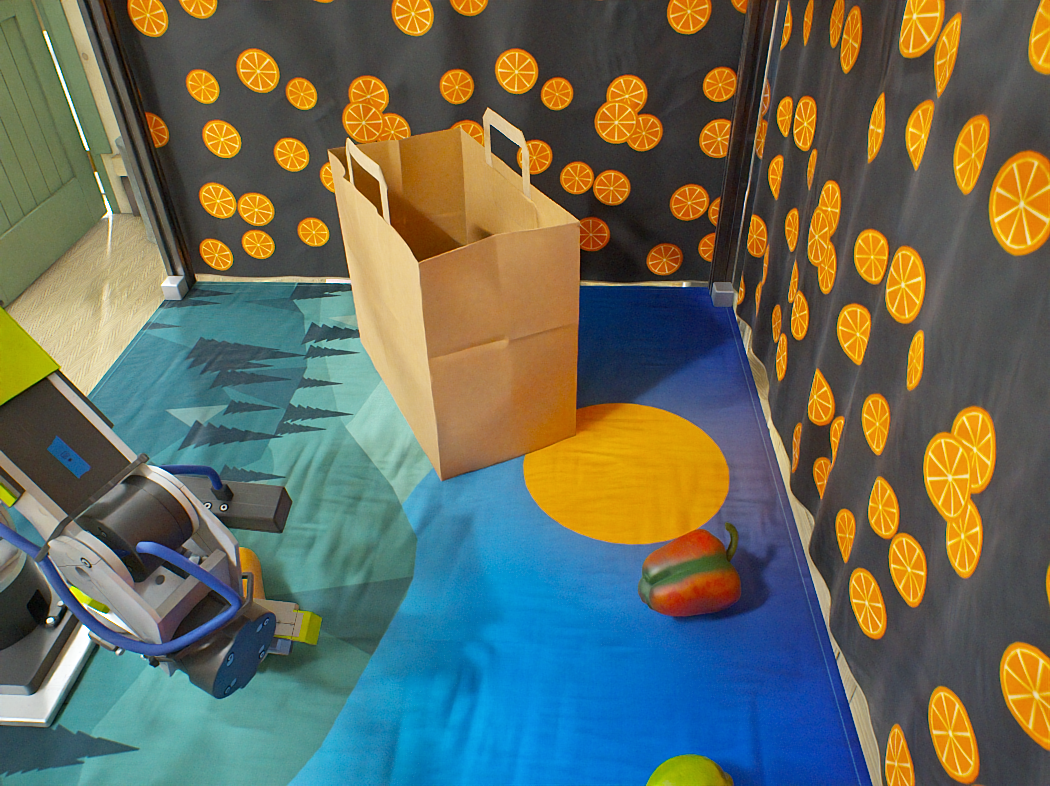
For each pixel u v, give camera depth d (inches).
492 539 32.88
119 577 18.20
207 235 49.24
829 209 30.91
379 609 30.19
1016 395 17.83
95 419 19.39
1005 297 18.30
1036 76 16.87
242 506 24.08
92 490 18.83
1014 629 17.55
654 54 41.17
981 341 19.26
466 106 43.29
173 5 40.99
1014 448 17.86
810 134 34.43
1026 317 17.63
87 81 126.31
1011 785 18.15
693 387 40.85
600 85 42.36
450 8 40.22
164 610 19.30
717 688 27.30
